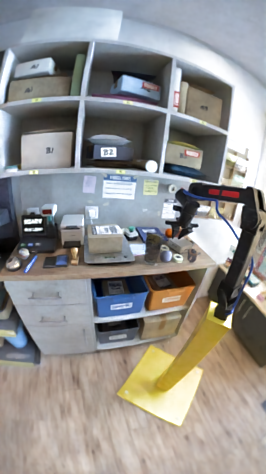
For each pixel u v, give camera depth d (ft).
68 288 2.430
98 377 3.296
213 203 4.076
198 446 1.761
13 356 2.878
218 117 2.162
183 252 3.096
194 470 1.220
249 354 3.868
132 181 3.290
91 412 2.483
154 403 2.792
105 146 2.068
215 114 2.130
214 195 1.627
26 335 3.349
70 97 1.487
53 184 2.895
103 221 3.583
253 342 3.721
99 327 4.294
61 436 1.819
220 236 4.813
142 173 2.291
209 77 1.678
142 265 2.633
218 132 2.244
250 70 2.080
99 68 1.838
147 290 3.174
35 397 2.456
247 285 4.460
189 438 1.978
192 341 2.005
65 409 2.415
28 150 1.826
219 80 1.667
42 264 2.332
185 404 2.742
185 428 2.216
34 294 2.323
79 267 2.400
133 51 1.323
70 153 2.003
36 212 3.037
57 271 2.249
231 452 1.417
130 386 3.154
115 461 1.511
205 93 1.911
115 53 1.384
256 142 3.412
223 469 1.062
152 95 1.832
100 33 0.996
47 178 2.800
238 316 4.476
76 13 0.648
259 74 2.052
